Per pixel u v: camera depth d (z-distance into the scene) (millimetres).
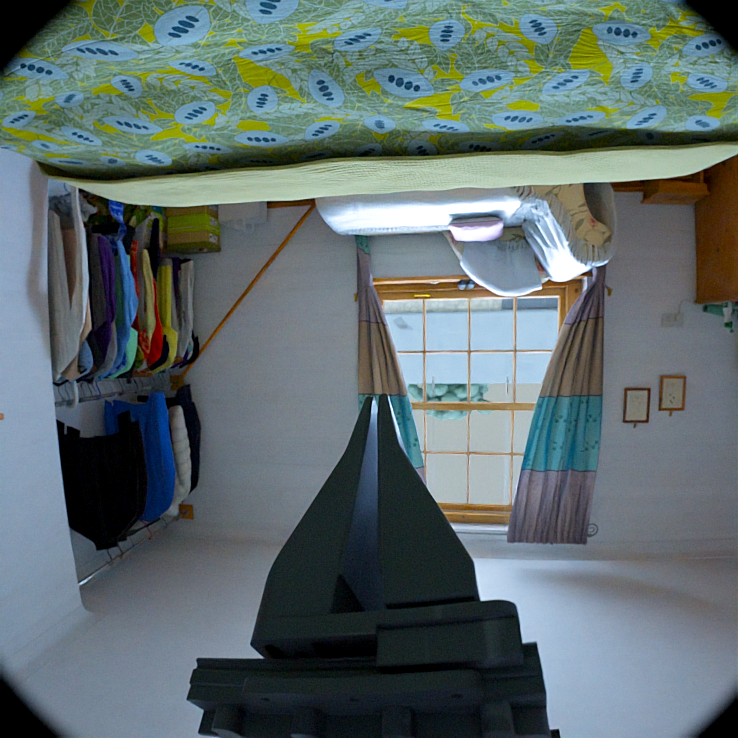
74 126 601
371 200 2094
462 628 81
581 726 1425
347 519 111
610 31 426
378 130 703
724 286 2213
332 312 2920
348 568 103
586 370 2589
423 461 2802
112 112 578
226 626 2106
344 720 84
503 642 77
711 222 2298
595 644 1893
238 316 3029
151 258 2634
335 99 584
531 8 401
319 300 2927
